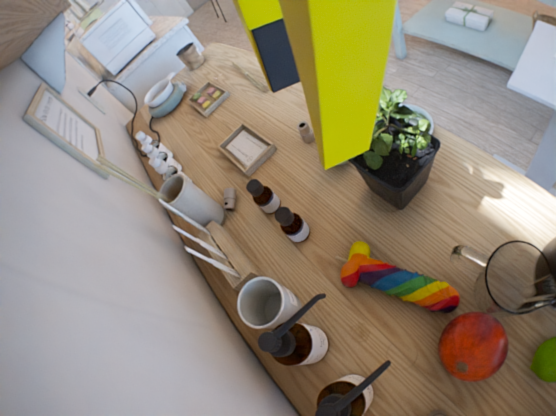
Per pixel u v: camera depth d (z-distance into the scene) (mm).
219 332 355
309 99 69
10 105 284
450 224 339
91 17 2013
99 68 1563
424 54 1576
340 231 405
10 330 113
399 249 356
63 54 473
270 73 115
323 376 318
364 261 342
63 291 182
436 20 1374
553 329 217
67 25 1368
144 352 209
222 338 347
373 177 326
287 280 404
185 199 422
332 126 73
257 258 442
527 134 1061
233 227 491
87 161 397
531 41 459
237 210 505
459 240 324
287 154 518
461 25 1274
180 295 354
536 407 185
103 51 1135
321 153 86
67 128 418
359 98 66
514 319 249
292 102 583
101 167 330
